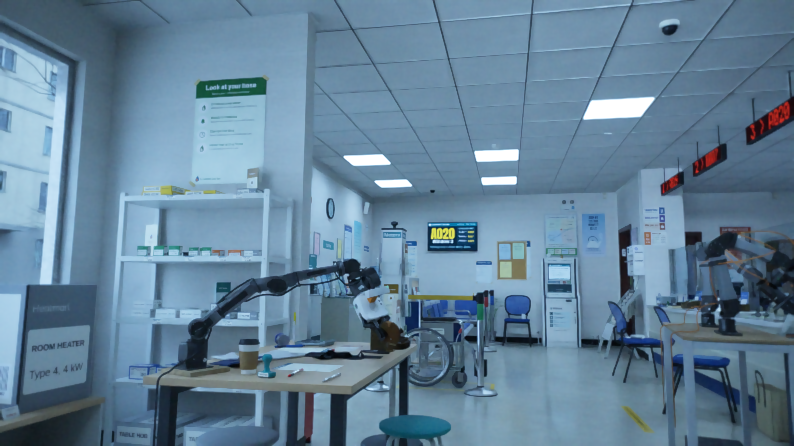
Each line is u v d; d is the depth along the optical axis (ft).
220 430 7.204
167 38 12.282
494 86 15.878
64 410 8.859
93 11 11.782
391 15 11.768
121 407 11.497
